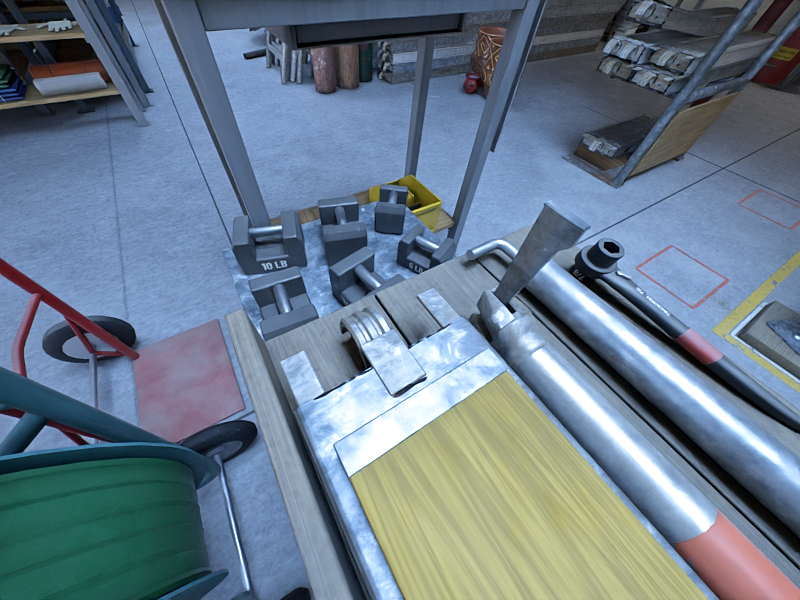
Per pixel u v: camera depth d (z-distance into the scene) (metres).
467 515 0.170
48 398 0.287
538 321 0.366
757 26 1.937
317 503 0.189
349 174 1.665
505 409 0.207
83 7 1.595
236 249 0.543
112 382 0.902
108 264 1.183
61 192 1.444
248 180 0.592
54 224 1.307
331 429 0.214
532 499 0.176
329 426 0.215
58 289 1.099
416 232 0.604
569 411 0.250
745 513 0.255
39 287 0.655
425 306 0.290
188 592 0.343
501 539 0.164
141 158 1.661
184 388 0.894
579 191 1.673
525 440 0.196
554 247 0.218
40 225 1.299
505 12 2.628
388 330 0.270
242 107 2.129
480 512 0.171
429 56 0.951
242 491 0.752
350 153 1.807
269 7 0.433
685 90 1.333
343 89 2.431
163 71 2.480
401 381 0.236
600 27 3.339
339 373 0.312
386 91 2.450
